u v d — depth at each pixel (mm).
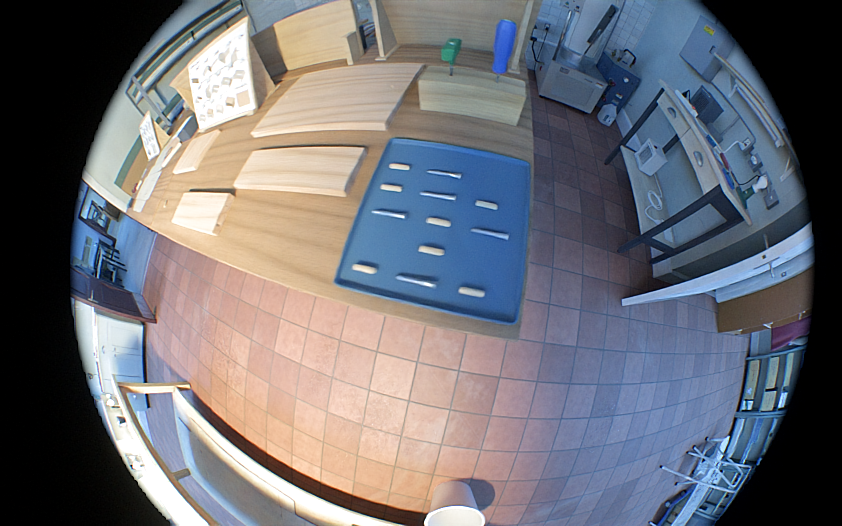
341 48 428
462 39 436
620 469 808
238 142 375
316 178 308
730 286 935
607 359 1039
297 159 322
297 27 313
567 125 1525
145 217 333
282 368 1006
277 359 1017
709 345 1007
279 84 442
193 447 561
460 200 314
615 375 1010
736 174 388
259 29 1087
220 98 341
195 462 510
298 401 960
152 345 901
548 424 951
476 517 651
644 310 1113
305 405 957
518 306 267
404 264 288
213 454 594
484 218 307
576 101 1500
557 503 777
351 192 321
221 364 972
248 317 1072
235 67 273
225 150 372
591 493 773
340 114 352
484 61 448
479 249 295
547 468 869
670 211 1039
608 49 1149
